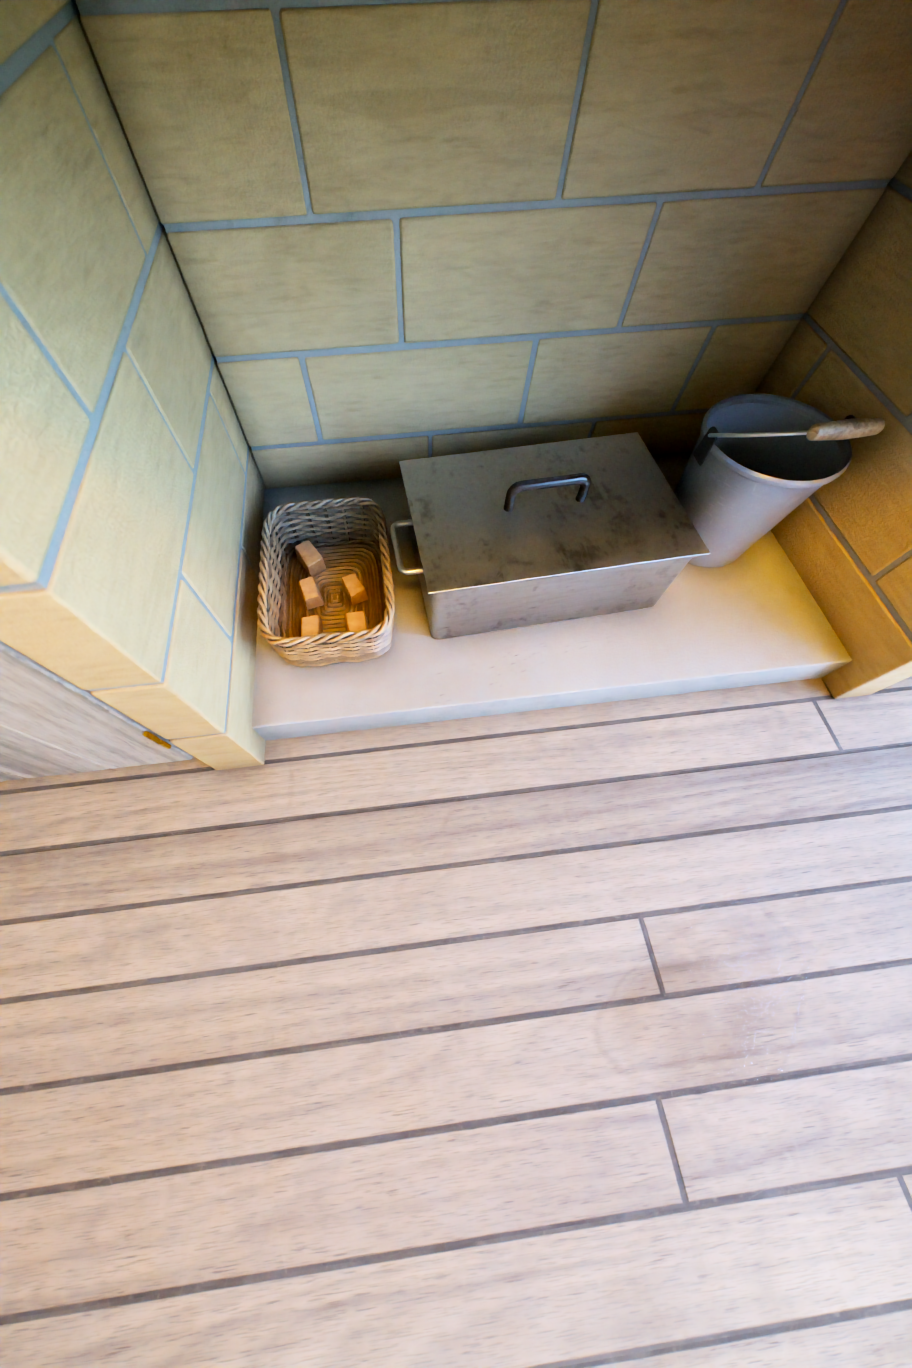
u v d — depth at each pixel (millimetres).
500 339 661
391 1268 438
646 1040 516
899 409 572
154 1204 459
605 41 434
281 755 671
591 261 588
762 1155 472
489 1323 422
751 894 582
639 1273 435
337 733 686
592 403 766
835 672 695
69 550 308
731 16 429
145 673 390
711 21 430
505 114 467
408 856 606
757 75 464
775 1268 436
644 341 686
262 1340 418
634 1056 509
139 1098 497
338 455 797
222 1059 511
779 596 720
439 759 666
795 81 470
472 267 579
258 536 767
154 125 448
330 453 792
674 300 641
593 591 637
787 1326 420
